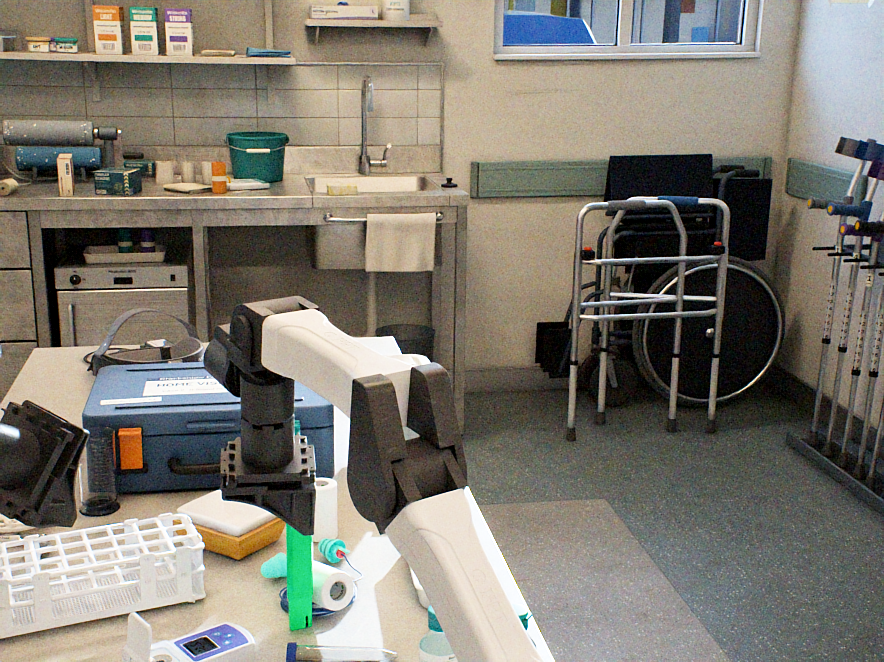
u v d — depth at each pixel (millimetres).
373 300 4371
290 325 1156
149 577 1392
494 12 4536
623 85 4645
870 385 3882
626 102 4664
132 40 4111
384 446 1018
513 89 4580
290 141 4497
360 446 1037
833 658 2892
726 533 3561
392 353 2479
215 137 4450
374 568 1512
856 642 2968
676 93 4687
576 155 4685
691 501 3789
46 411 1160
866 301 3913
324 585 1356
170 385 1837
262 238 4571
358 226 4097
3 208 3816
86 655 1312
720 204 4212
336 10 4267
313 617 1390
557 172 4670
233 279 4594
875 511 3744
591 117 4657
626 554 3409
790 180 4738
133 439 1702
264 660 1299
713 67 4684
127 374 1893
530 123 4624
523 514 3670
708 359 4638
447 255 4705
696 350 4619
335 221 3947
